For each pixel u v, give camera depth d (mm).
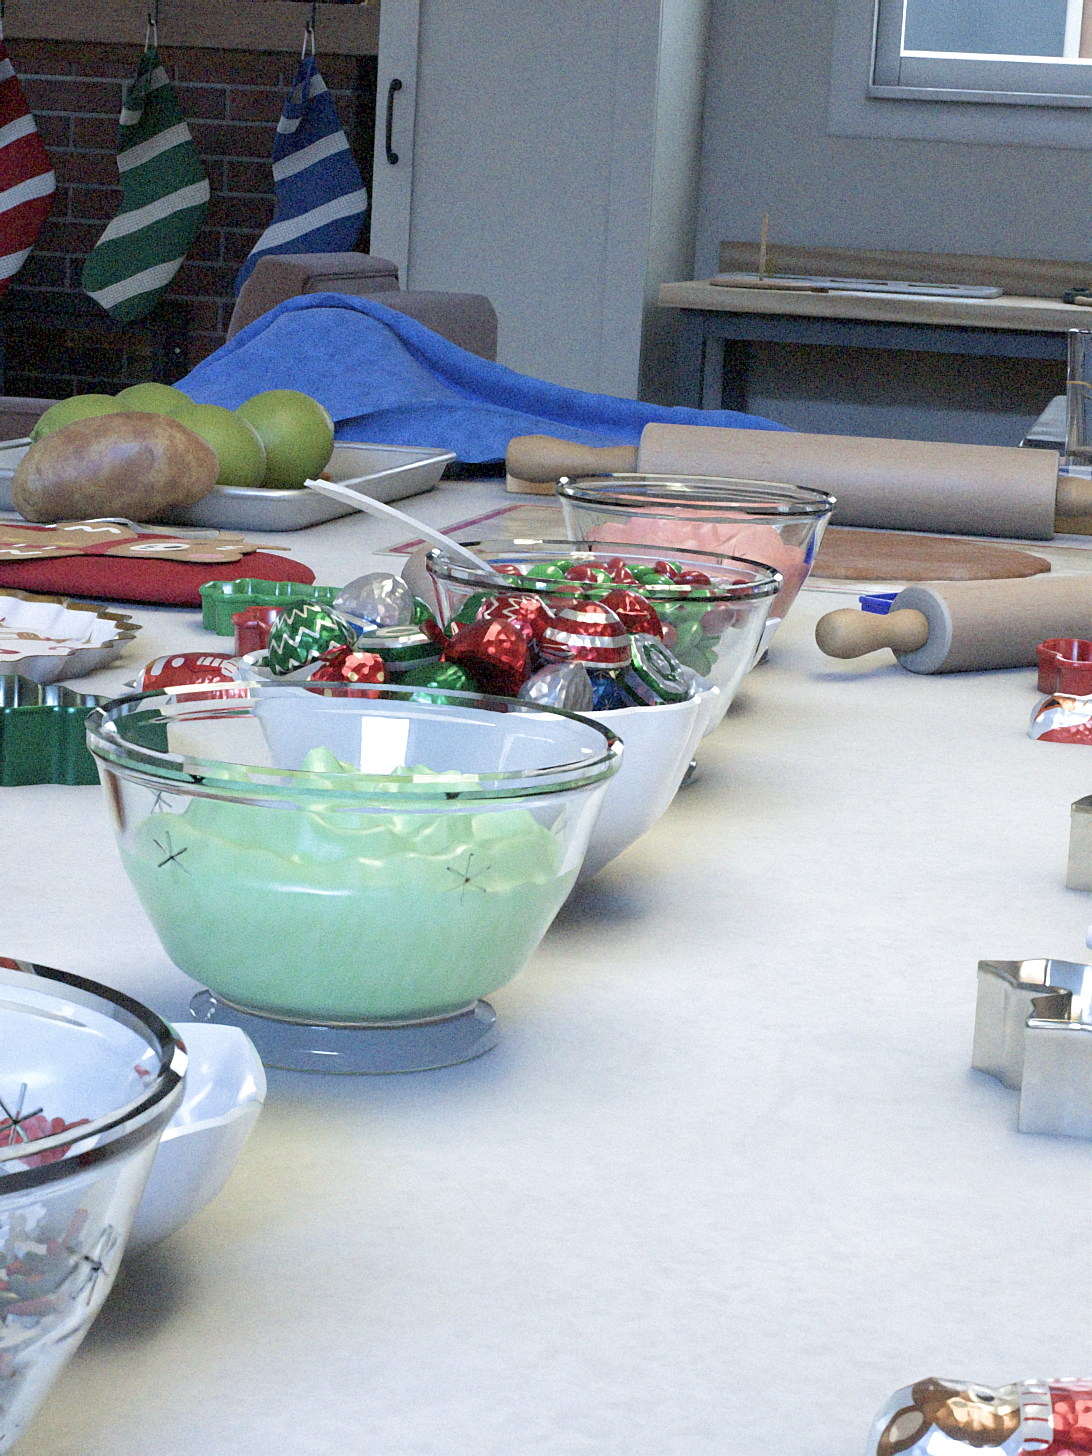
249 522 1652
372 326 2112
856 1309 541
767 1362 514
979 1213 597
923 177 5793
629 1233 574
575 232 5386
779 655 1314
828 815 977
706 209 5883
